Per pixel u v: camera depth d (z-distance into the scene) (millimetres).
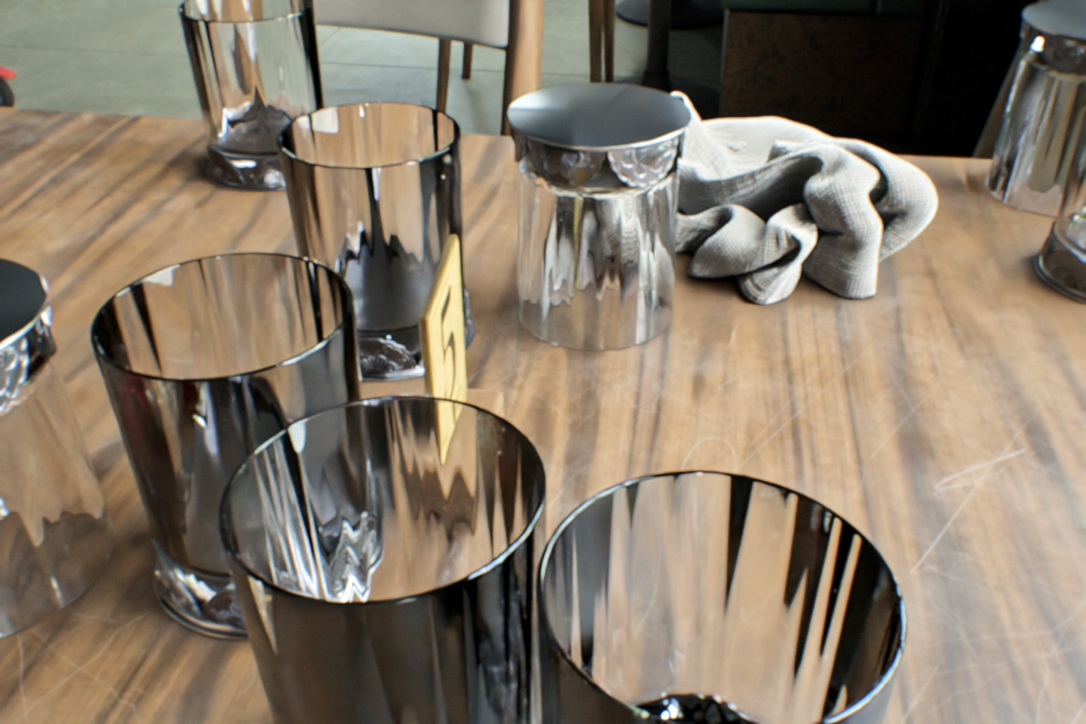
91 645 364
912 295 563
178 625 371
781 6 2407
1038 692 345
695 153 650
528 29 1108
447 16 1150
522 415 474
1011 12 2245
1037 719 336
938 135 2408
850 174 544
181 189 686
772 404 480
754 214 626
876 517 416
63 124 785
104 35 3588
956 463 444
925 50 2456
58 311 555
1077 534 407
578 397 486
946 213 648
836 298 561
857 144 566
